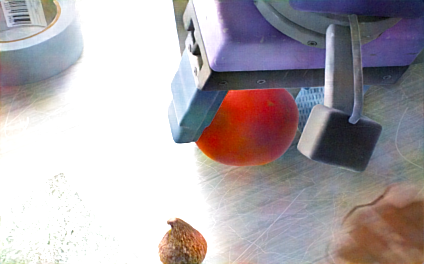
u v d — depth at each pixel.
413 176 0.897
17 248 0.867
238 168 0.918
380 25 0.500
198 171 0.919
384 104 0.965
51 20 1.072
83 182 0.919
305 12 0.491
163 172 0.921
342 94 0.484
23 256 0.860
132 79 1.016
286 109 0.624
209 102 0.579
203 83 0.543
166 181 0.913
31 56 1.001
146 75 1.019
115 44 1.058
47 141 0.961
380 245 0.843
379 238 0.848
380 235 0.850
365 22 0.493
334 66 0.487
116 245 0.861
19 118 0.986
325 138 0.469
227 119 0.616
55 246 0.866
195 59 0.561
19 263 0.855
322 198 0.886
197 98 0.574
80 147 0.952
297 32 0.509
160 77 1.016
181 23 0.917
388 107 0.962
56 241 0.870
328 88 0.485
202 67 0.543
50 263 0.853
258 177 0.909
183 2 0.902
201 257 0.828
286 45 0.519
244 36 0.510
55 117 0.984
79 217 0.887
